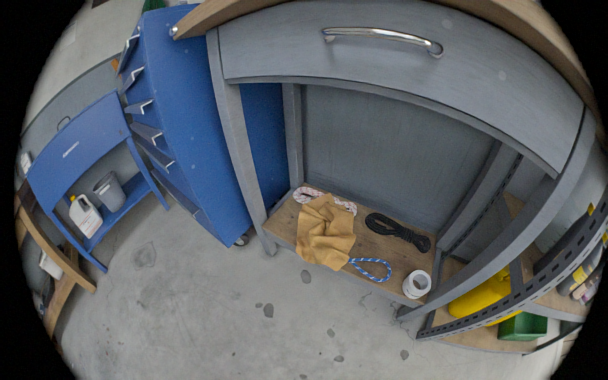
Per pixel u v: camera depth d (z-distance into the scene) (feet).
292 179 2.572
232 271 2.440
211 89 1.272
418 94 0.536
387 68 0.535
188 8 0.635
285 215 2.226
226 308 2.016
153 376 0.919
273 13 0.550
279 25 0.588
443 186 1.725
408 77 0.515
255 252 2.704
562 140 0.183
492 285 1.059
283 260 2.621
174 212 3.251
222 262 2.536
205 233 2.918
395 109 1.552
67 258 0.954
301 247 1.823
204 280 2.280
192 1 1.434
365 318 1.969
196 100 1.199
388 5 0.358
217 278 2.332
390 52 0.487
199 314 1.883
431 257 1.740
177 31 0.619
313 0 0.450
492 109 0.387
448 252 2.115
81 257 1.801
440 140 1.471
